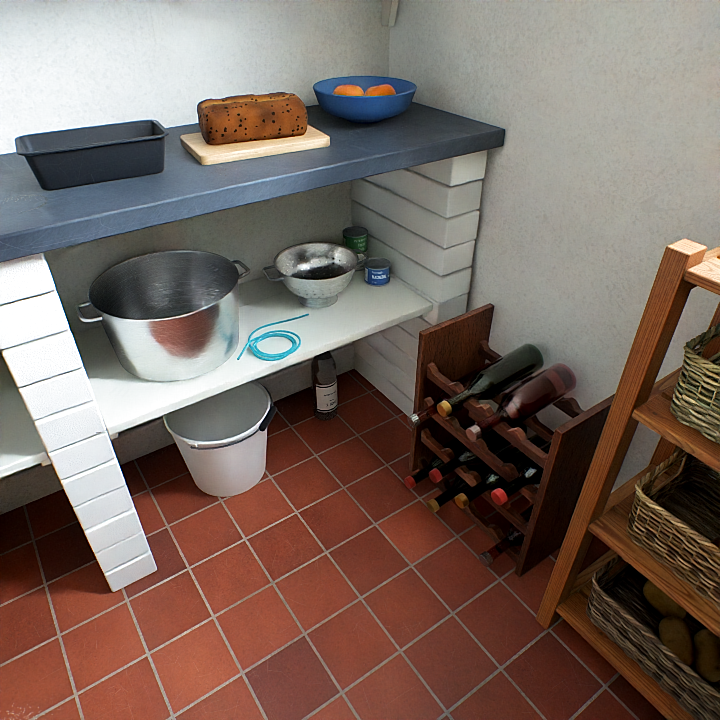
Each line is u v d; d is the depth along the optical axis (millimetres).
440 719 1118
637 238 1107
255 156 1093
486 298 1528
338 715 1122
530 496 1259
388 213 1545
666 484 1042
